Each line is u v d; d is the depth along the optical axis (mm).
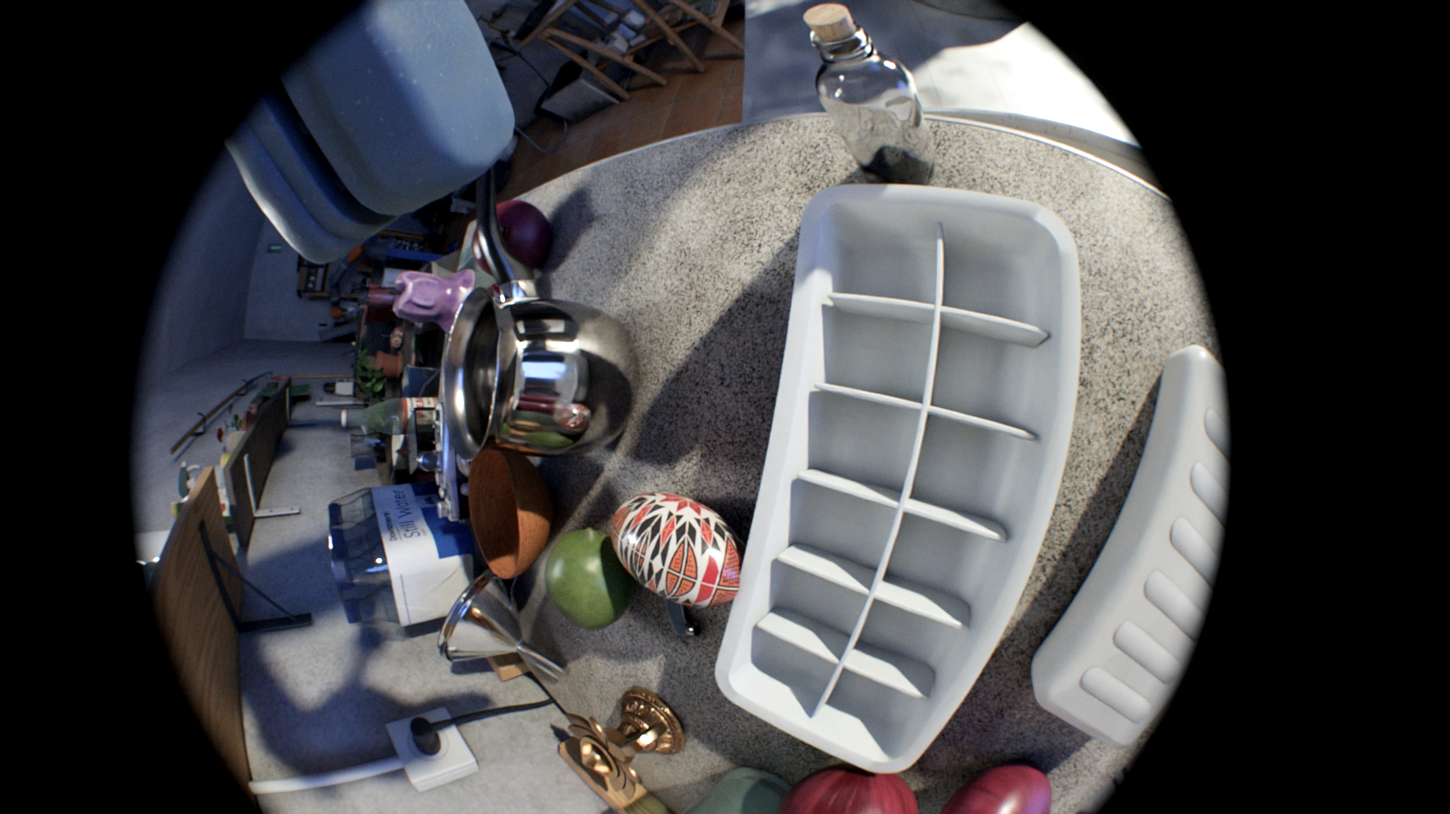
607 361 207
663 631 248
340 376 1536
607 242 263
